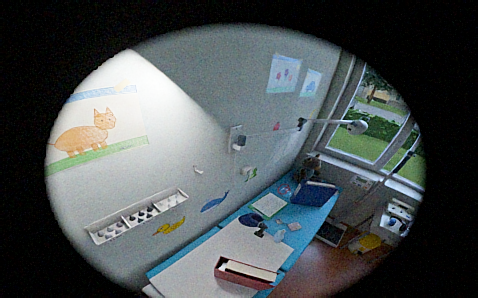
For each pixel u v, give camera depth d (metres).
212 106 0.549
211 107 0.549
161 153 0.517
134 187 0.516
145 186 0.548
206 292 0.789
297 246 1.088
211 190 0.903
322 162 1.769
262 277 0.658
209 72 0.455
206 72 0.448
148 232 0.711
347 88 1.345
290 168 2.016
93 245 0.507
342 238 1.820
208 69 0.446
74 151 0.325
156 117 0.431
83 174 0.370
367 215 1.717
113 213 0.506
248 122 0.763
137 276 0.878
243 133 0.789
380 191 1.497
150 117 0.418
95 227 0.475
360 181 1.473
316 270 1.472
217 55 0.433
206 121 0.572
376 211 1.479
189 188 0.742
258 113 0.776
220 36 0.392
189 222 0.944
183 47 0.352
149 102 0.391
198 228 1.093
